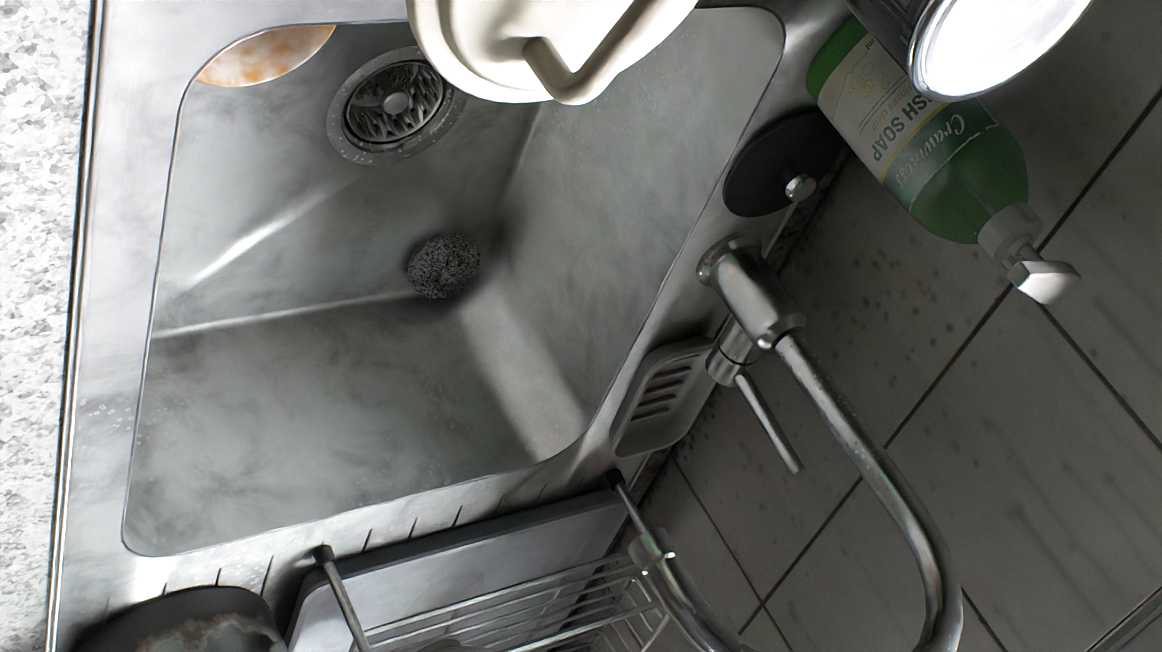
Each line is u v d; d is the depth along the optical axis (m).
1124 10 0.760
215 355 1.049
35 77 0.587
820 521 1.048
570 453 1.106
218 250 1.002
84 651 0.952
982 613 0.921
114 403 0.777
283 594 1.055
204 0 0.594
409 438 1.064
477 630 1.289
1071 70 0.795
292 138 0.951
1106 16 0.770
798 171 0.919
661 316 1.004
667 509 1.223
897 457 0.966
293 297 1.086
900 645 0.994
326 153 0.979
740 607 1.153
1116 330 0.797
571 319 1.074
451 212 1.100
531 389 1.120
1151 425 0.787
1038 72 0.815
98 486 0.831
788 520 1.080
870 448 0.882
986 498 0.902
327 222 1.037
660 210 0.954
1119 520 0.816
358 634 0.984
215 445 1.000
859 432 0.889
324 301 1.109
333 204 1.024
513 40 0.502
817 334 1.018
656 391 1.078
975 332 0.889
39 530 0.842
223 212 0.974
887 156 0.800
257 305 1.072
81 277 0.687
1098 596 0.837
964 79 0.581
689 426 1.122
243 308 1.067
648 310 0.990
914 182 0.786
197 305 1.038
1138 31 0.755
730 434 1.127
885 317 0.955
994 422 0.886
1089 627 0.847
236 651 0.954
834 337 1.002
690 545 1.201
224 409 1.021
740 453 1.120
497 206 1.122
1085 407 0.824
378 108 1.022
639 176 0.966
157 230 0.688
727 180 0.894
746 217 0.940
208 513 0.963
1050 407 0.846
